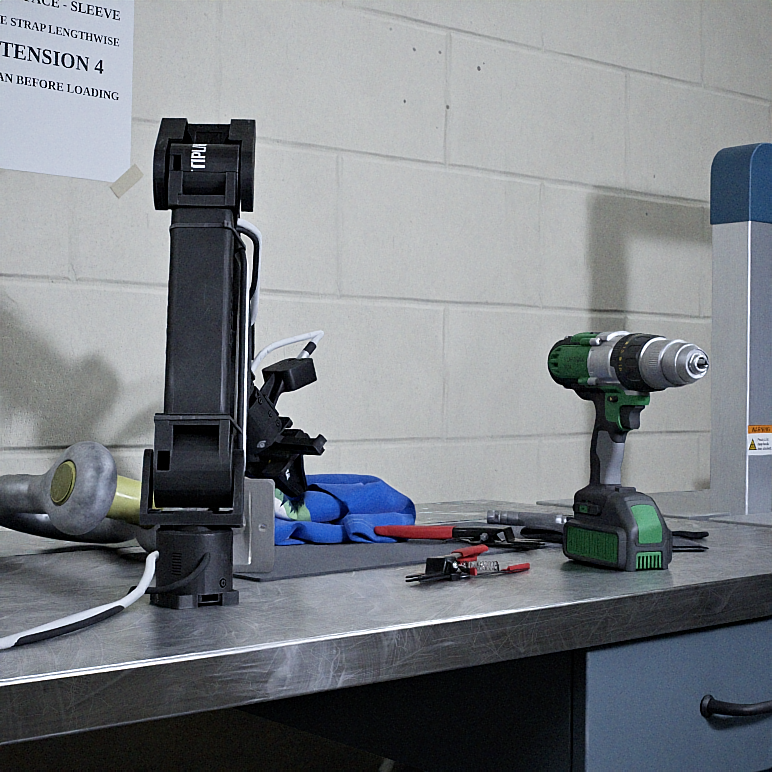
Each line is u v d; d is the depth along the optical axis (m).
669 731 1.280
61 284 1.700
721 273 1.964
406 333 2.053
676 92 2.445
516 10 2.192
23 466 1.670
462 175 2.122
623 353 1.339
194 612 1.080
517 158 2.196
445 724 1.345
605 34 2.326
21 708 0.841
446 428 2.105
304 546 1.488
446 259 2.102
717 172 1.967
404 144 2.047
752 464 1.938
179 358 1.153
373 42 2.008
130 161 1.759
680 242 2.456
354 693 1.451
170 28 1.794
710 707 1.306
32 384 1.677
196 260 1.183
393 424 2.039
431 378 2.085
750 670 1.358
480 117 2.144
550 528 1.548
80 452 1.315
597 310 2.319
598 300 2.320
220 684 0.932
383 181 2.023
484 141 2.150
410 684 1.384
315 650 0.982
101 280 1.734
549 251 2.244
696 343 2.487
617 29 2.345
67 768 1.710
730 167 1.951
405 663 1.036
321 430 1.955
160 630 1.002
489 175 2.158
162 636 0.979
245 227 1.314
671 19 2.435
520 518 1.722
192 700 0.918
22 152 1.665
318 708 1.498
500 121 2.172
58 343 1.698
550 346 2.248
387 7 2.024
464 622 1.073
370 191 2.007
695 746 1.305
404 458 2.053
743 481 1.935
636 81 2.377
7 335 1.656
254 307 1.389
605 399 1.390
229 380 1.172
